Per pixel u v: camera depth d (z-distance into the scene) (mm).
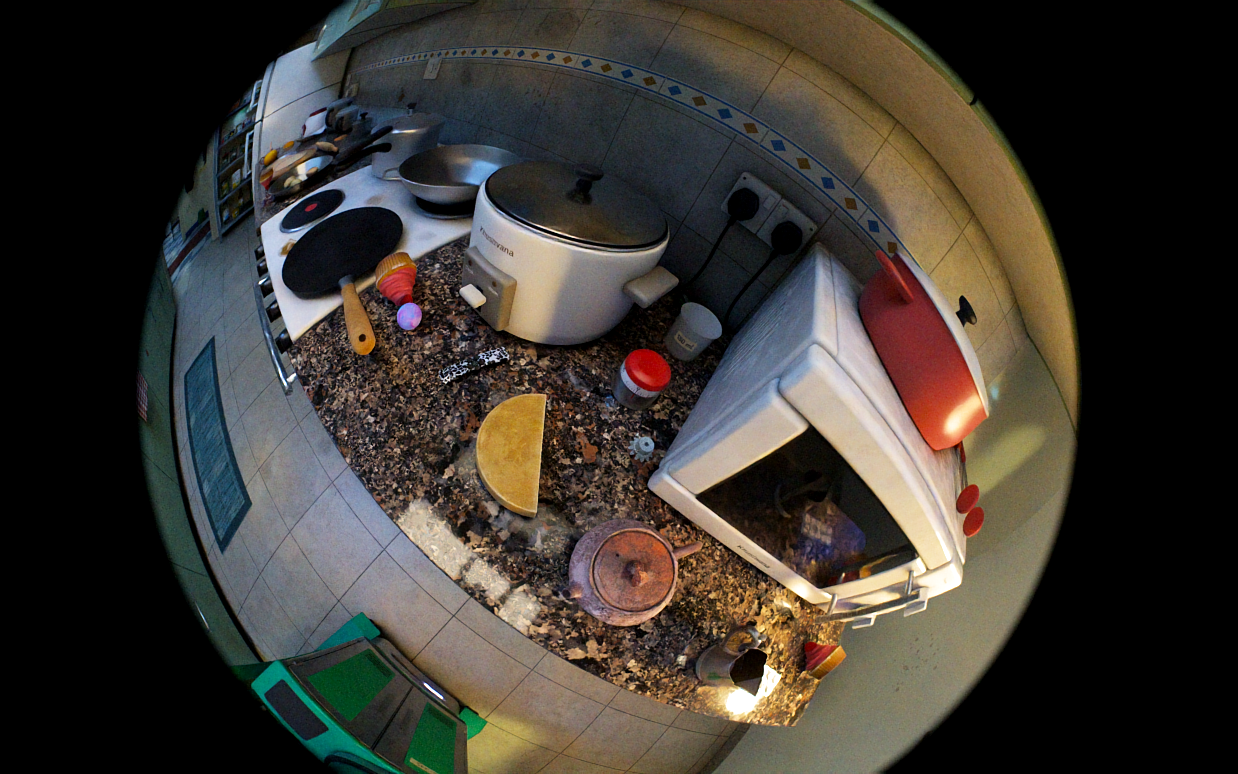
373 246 421
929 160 191
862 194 334
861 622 271
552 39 365
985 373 294
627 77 397
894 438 184
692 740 730
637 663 273
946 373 168
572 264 326
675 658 286
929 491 180
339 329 348
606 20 296
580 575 279
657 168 512
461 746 311
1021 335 170
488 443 330
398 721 249
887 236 346
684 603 330
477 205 325
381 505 274
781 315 336
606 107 463
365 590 753
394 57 455
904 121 166
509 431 345
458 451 340
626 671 264
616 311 424
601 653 271
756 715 242
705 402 411
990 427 317
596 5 264
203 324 664
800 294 309
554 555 319
